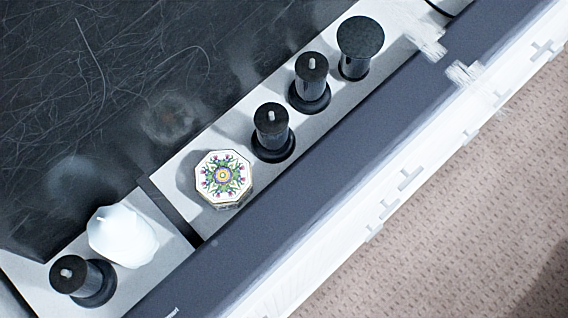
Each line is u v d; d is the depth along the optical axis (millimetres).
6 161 549
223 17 651
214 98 790
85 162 660
